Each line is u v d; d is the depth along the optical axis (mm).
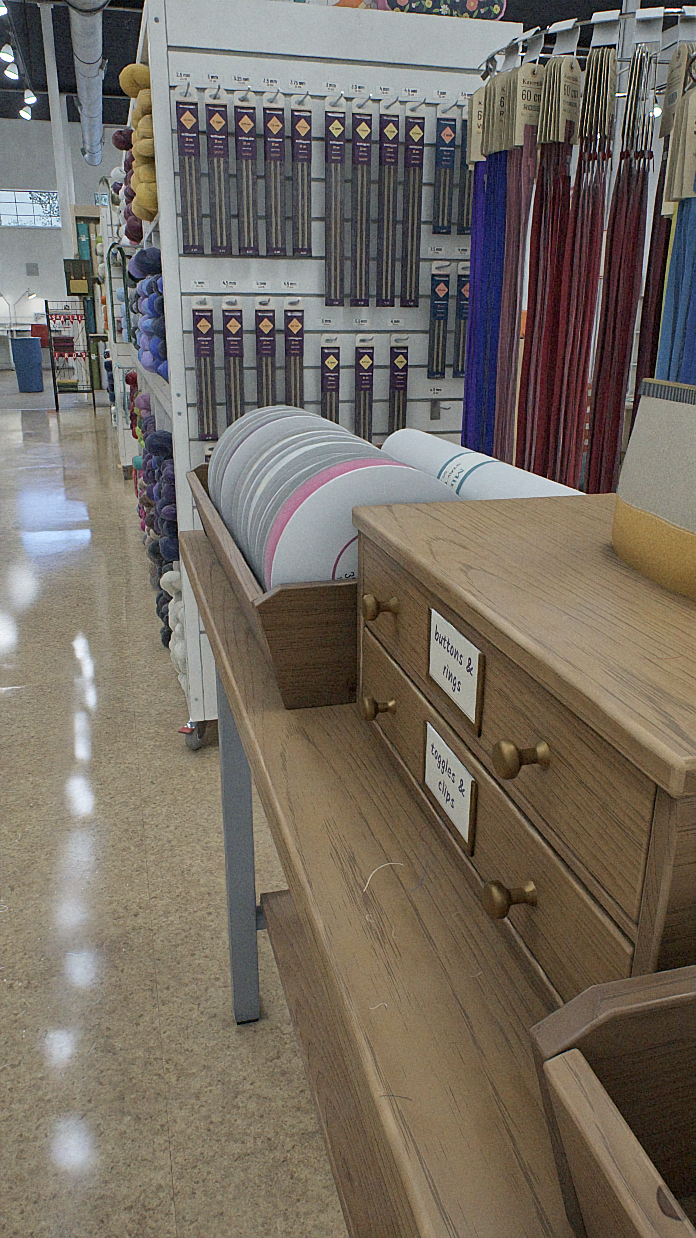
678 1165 281
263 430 900
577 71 1401
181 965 1515
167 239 1817
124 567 3854
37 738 2314
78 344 10485
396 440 1136
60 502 5145
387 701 572
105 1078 1292
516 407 4939
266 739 619
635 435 490
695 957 301
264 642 656
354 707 670
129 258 3722
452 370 2064
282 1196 1121
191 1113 1236
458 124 1890
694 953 300
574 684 326
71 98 13852
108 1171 1152
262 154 1811
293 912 1306
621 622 387
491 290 1596
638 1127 269
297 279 1909
